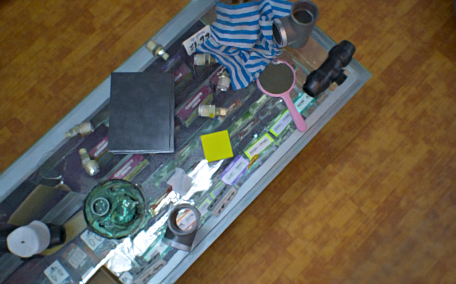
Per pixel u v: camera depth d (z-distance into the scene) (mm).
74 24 2250
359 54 2226
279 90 1173
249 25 1143
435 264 2004
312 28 1111
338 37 2245
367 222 2043
